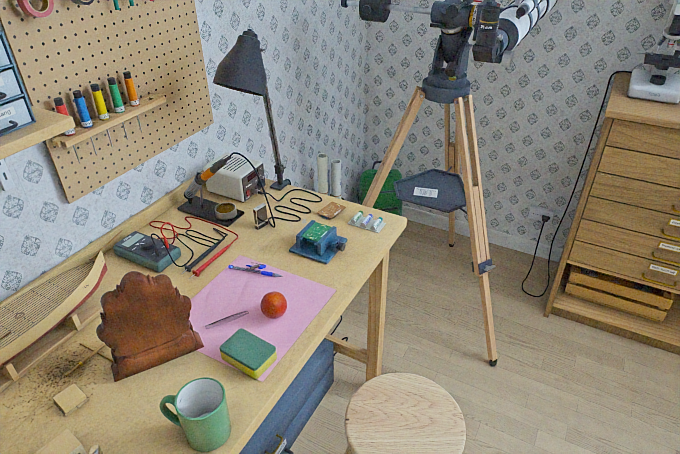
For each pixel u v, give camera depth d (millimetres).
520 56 2022
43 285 1045
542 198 2286
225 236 1301
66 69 1045
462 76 1616
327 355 1717
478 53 1170
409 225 2664
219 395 847
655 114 1541
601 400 1781
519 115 2144
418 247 2509
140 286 863
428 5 2091
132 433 860
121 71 1164
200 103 1423
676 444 1643
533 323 2084
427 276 2330
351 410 1246
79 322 1031
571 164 2145
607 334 2032
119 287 860
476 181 1696
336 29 2029
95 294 1143
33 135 836
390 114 2439
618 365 1905
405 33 2199
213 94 1490
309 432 1691
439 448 1164
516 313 2132
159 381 947
